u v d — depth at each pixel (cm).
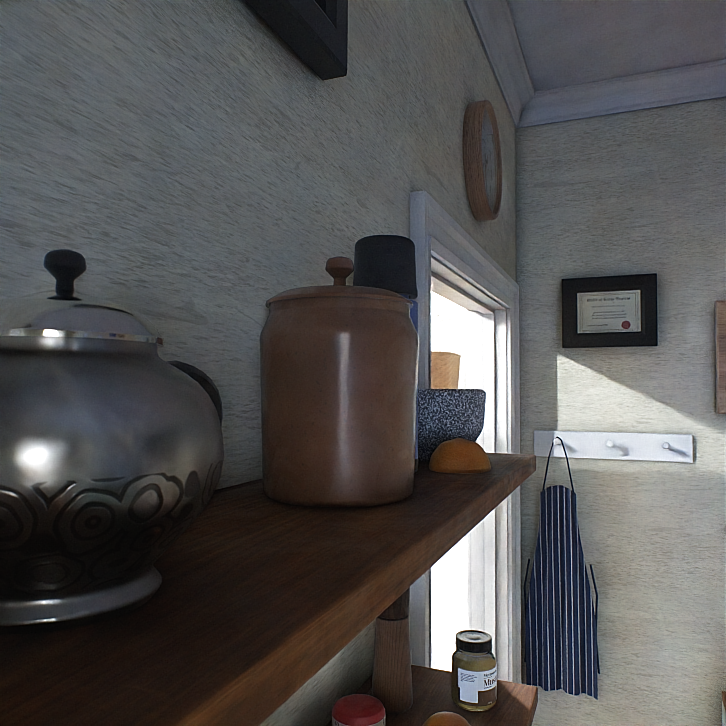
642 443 211.8
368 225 95.9
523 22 181.3
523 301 229.9
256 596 28.5
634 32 186.2
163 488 24.4
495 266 177.2
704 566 205.3
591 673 212.8
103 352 25.6
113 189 47.7
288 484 50.5
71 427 22.3
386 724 80.4
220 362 60.2
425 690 89.6
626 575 213.9
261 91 67.6
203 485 26.6
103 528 23.1
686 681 206.1
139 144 50.3
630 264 216.7
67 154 43.7
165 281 53.0
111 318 26.2
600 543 217.3
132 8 49.8
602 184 221.0
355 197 91.3
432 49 129.9
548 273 226.9
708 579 204.7
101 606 25.2
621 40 190.5
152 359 27.6
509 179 218.7
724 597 202.9
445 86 139.3
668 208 212.8
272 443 51.8
